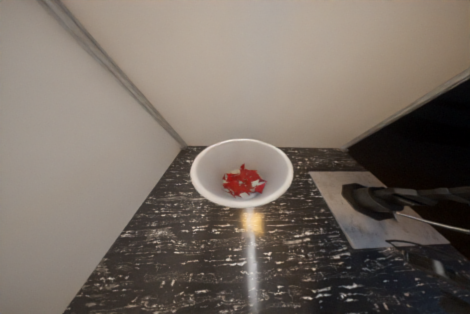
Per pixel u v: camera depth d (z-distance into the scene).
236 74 0.328
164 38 0.255
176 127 0.534
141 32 0.246
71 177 0.237
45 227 0.207
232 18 0.230
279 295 0.262
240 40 0.261
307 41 0.265
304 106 0.439
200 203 0.418
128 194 0.356
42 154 0.203
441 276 0.159
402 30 0.252
